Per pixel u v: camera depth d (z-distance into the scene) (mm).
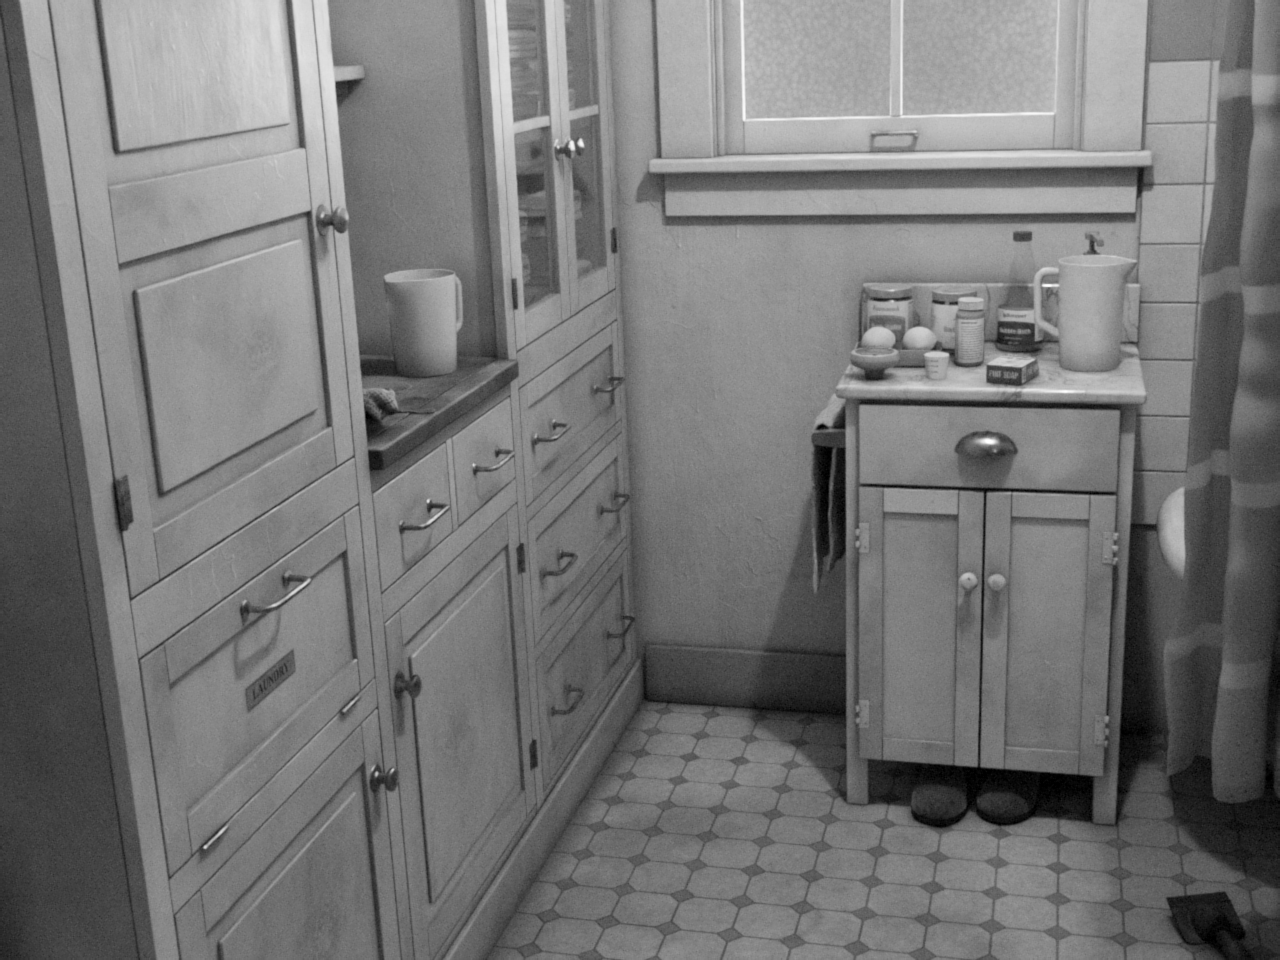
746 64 3071
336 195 1926
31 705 1537
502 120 2489
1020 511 2706
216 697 1701
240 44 1694
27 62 1346
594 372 3058
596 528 3109
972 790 2995
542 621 2773
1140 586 3115
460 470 2362
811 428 3190
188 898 1646
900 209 3009
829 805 2959
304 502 1872
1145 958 2451
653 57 3058
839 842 2827
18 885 1605
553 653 2842
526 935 2578
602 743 3133
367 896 2103
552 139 2737
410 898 2229
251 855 1775
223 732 1718
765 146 3090
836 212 3040
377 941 2140
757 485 3252
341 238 1944
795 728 3282
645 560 3360
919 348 2828
